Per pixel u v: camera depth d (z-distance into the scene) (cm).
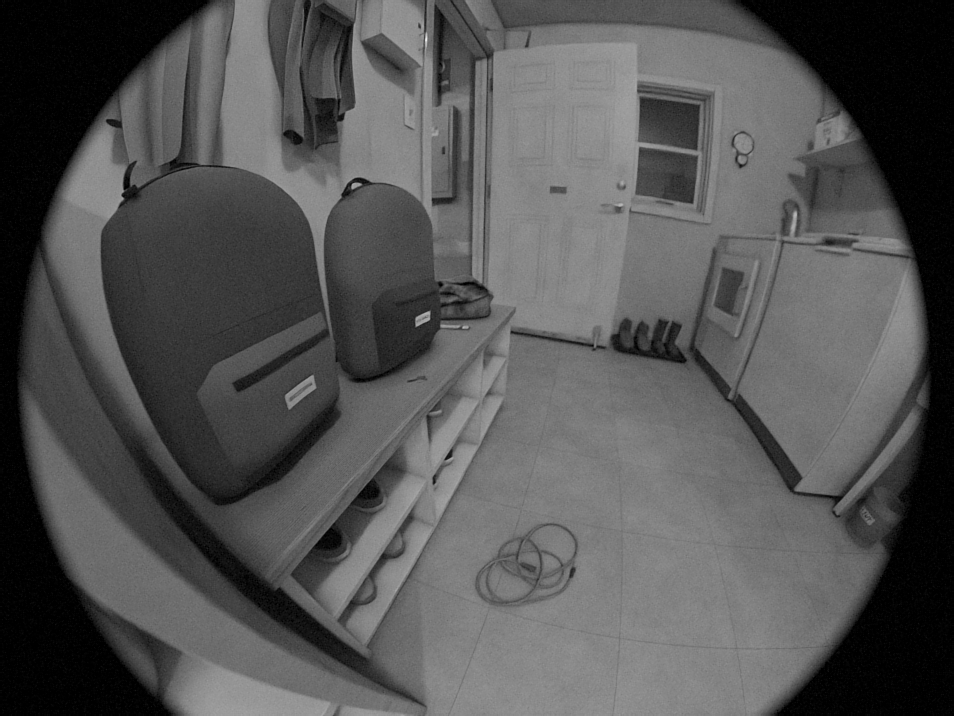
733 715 24.4
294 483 30.7
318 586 35.9
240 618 6.5
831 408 58.5
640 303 199.6
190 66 19.9
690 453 97.1
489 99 149.8
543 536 71.2
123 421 29.3
